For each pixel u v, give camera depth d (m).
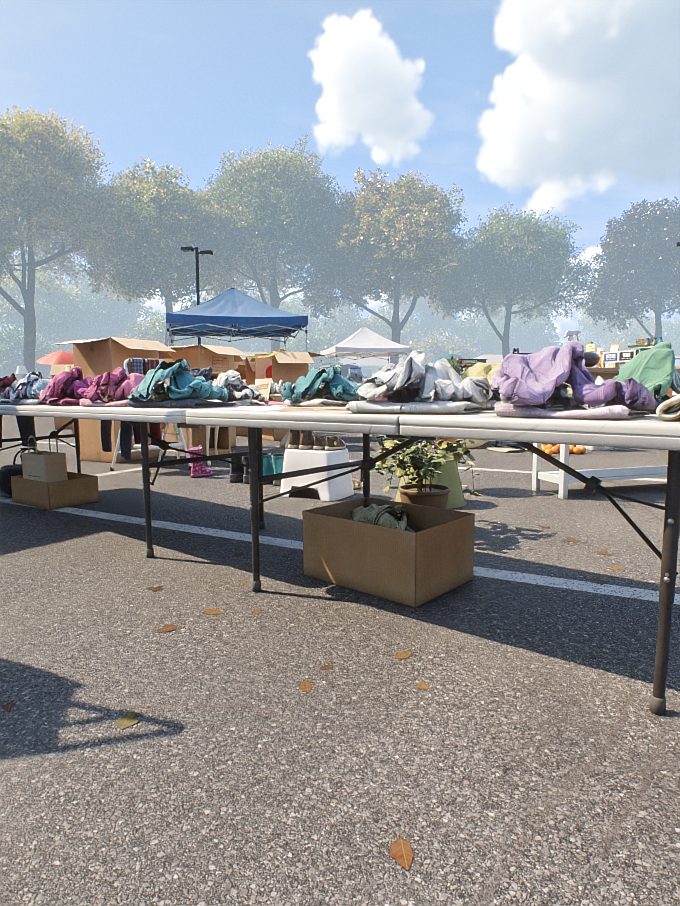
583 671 1.377
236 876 0.793
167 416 2.083
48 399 2.928
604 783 0.976
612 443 1.138
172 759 1.057
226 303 13.444
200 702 1.257
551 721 1.169
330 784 0.988
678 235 40.908
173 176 36.927
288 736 1.131
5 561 2.303
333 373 2.254
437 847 0.844
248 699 1.270
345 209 39.471
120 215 34.816
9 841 0.848
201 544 2.561
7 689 1.302
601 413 1.192
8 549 2.480
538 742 1.099
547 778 0.994
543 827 0.878
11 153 31.281
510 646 1.521
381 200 38.752
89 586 2.010
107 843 0.850
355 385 2.317
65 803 0.935
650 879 0.772
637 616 1.703
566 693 1.278
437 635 1.597
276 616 1.742
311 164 41.630
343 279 40.631
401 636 1.593
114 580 2.075
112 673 1.385
